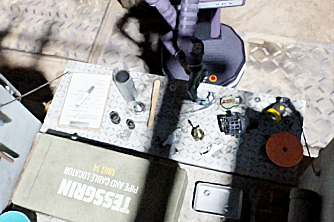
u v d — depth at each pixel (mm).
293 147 1654
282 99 1748
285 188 1611
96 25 3165
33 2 3352
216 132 1750
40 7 3318
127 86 1725
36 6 3328
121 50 3031
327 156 1195
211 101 1819
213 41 2663
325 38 2870
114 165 1581
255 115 1763
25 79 3018
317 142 2537
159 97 1860
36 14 3290
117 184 1545
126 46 3042
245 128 1659
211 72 2561
